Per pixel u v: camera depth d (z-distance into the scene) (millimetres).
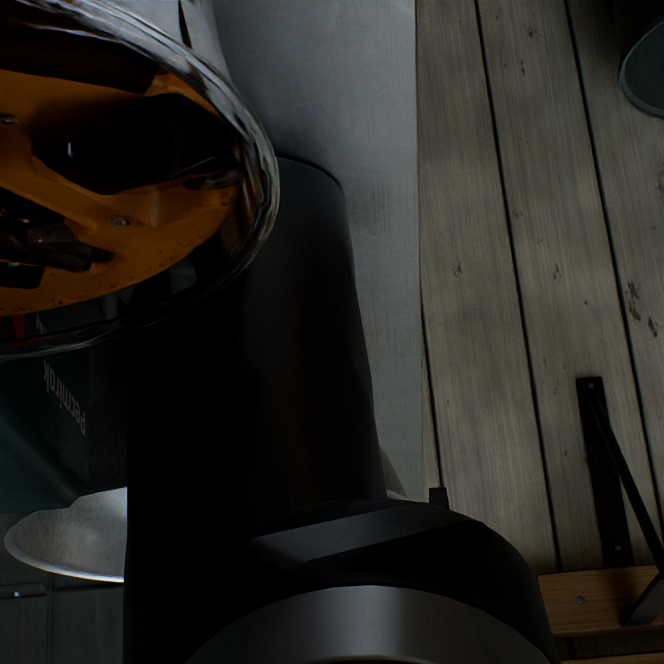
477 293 1437
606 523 1317
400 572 214
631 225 1455
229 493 328
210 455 333
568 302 1424
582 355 1399
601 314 1416
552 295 1429
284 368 344
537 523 1330
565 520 1329
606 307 1419
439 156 1509
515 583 247
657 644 1274
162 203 175
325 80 343
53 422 342
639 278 1429
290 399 341
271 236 362
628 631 1272
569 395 1382
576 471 1348
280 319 351
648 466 1346
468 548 249
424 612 204
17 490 353
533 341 1409
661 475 1339
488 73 1551
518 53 1557
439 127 1524
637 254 1440
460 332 1420
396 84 348
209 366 344
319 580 213
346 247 382
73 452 360
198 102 148
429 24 1583
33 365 327
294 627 202
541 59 1552
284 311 352
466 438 1371
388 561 239
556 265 1443
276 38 324
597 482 1335
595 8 1574
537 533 1326
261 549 221
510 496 1343
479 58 1559
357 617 201
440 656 195
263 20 317
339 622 201
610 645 1276
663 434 1356
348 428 348
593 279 1433
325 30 323
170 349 352
